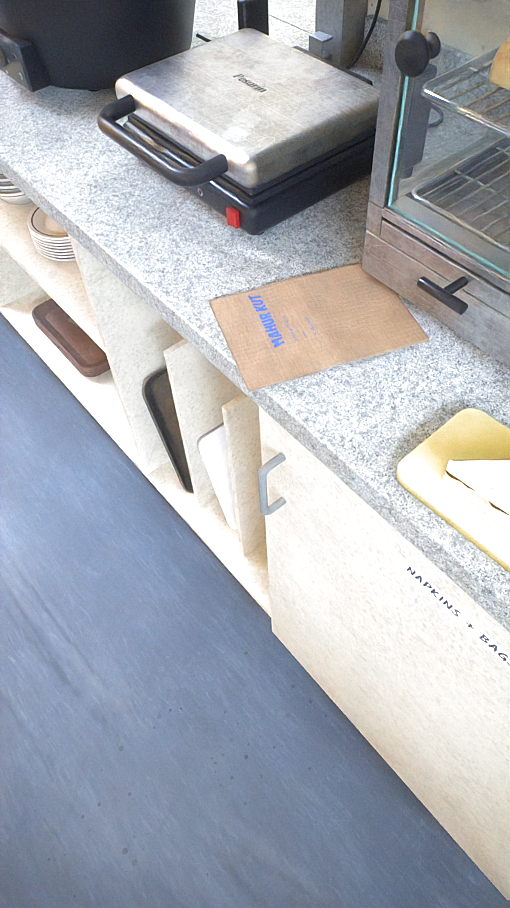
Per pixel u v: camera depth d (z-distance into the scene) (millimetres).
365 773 1295
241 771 1306
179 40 1073
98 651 1461
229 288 793
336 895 1179
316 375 705
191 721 1365
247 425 1117
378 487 618
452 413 667
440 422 660
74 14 963
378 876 1194
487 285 639
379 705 1047
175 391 1203
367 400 681
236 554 1457
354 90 835
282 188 815
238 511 1296
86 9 960
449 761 929
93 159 977
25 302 1984
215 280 803
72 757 1333
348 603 905
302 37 1193
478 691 728
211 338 744
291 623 1200
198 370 1208
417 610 739
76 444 1806
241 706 1379
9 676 1436
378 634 878
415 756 1043
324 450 659
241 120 802
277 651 1445
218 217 879
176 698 1394
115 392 1755
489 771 830
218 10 1278
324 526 822
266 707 1376
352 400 682
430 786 1066
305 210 881
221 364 749
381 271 754
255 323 748
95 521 1659
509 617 554
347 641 999
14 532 1649
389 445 646
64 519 1666
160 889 1195
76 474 1747
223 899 1183
